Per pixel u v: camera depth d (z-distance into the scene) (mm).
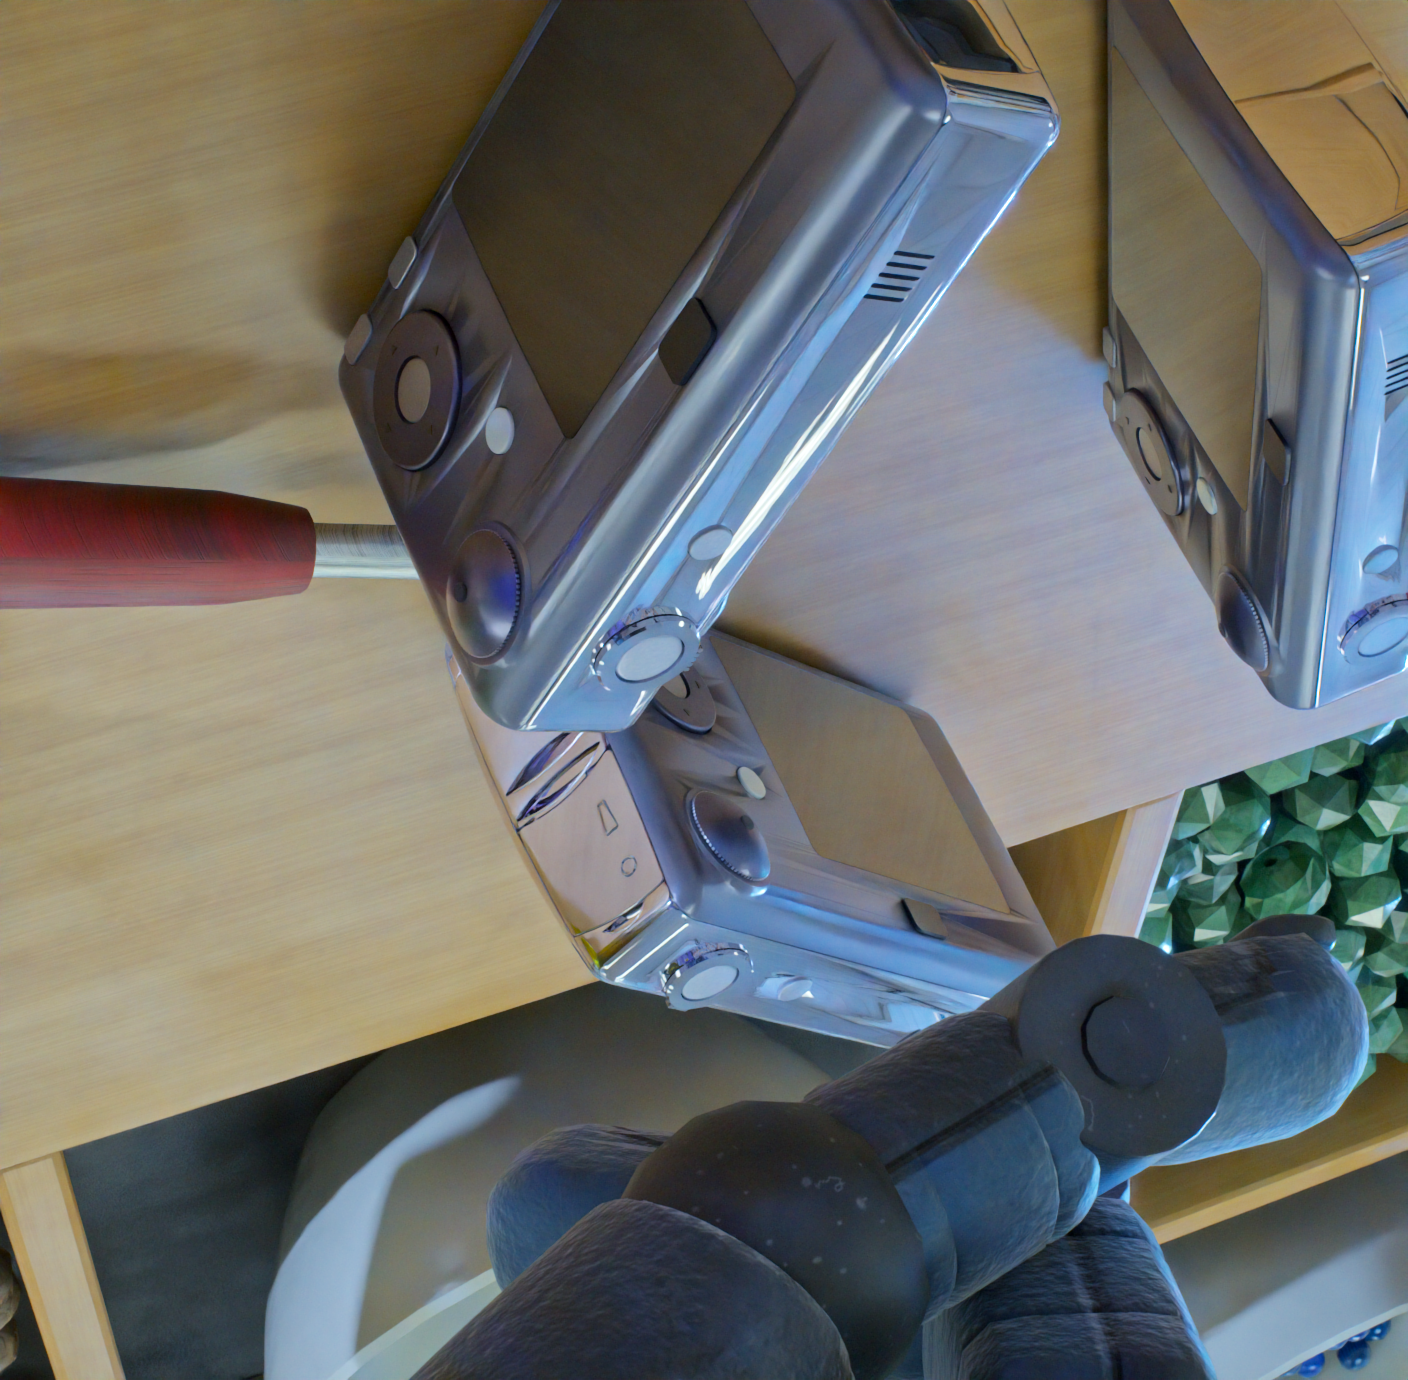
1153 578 468
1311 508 359
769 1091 547
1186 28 341
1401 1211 758
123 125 317
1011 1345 223
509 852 459
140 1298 616
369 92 327
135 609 380
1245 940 245
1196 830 570
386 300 344
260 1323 646
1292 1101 239
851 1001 410
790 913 389
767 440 305
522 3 325
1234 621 389
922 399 409
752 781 401
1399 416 347
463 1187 527
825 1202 217
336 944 461
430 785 437
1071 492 441
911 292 295
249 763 416
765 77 291
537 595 320
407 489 339
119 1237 592
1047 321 406
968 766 492
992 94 280
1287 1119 240
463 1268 516
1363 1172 773
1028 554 449
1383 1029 691
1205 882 614
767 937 387
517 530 322
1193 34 341
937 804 443
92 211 325
